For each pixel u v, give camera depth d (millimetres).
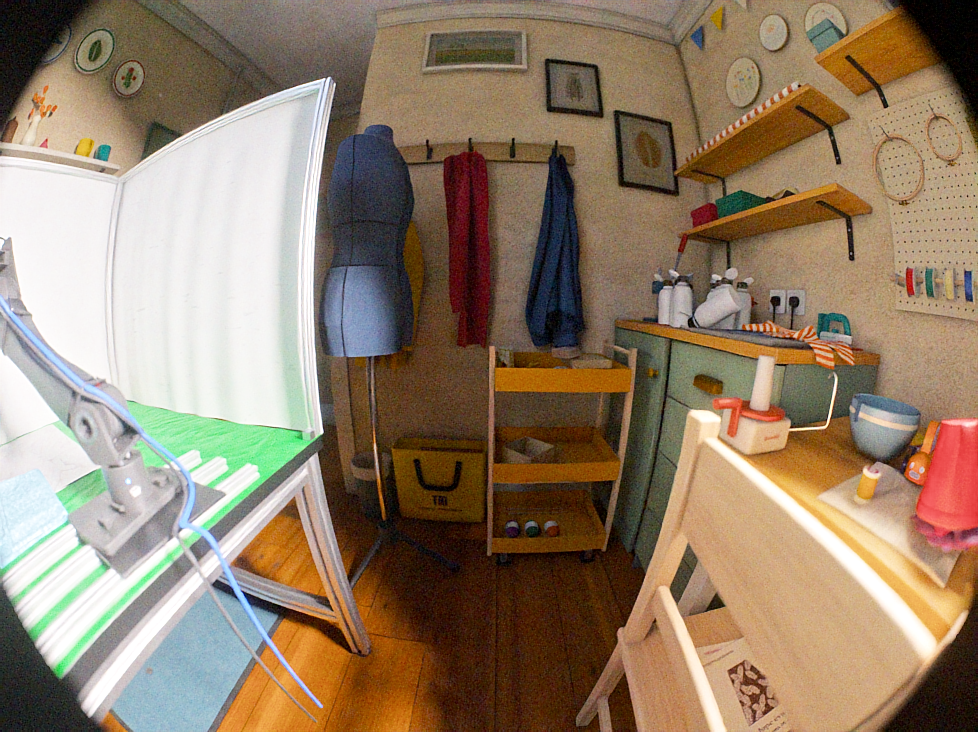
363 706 460
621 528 1104
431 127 1238
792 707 54
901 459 212
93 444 149
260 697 374
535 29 1126
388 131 807
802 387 450
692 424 309
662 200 1273
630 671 302
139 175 471
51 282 273
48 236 225
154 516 203
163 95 672
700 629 345
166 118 768
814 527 124
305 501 545
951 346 187
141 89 512
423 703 504
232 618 599
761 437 347
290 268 530
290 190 505
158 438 422
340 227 763
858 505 179
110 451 164
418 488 1330
